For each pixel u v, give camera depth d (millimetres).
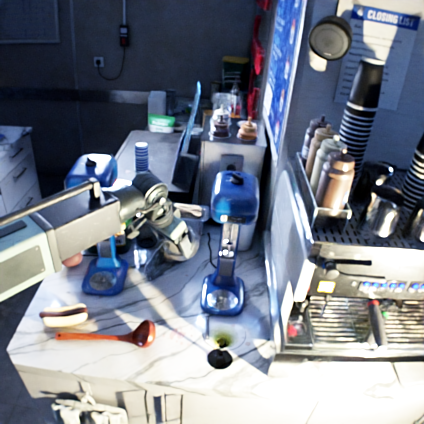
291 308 1016
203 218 1354
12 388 1744
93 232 668
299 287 866
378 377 1003
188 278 1302
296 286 871
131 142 1835
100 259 1266
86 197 683
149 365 996
